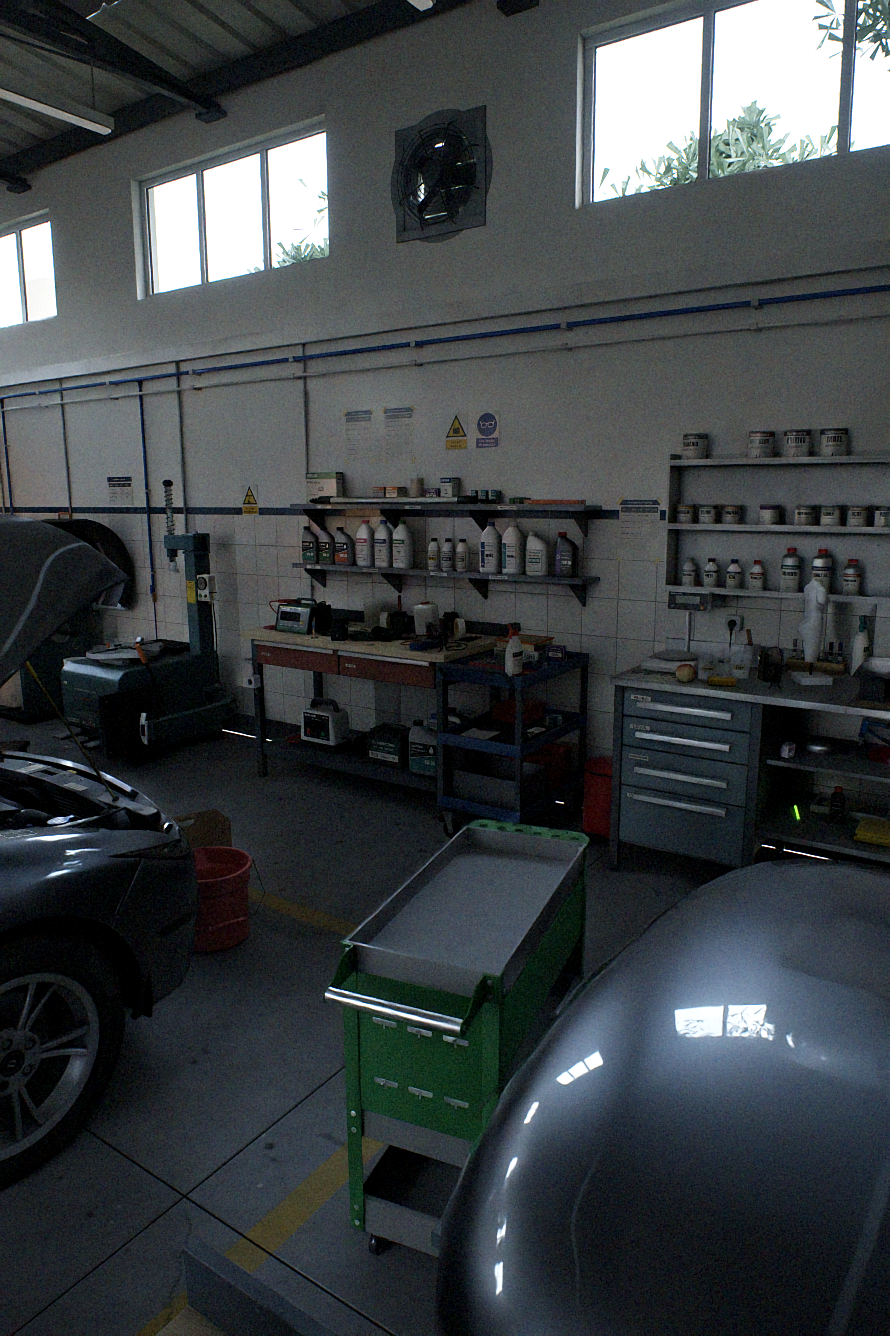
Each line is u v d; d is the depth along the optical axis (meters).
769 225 3.742
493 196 4.452
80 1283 1.871
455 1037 1.735
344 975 1.758
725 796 3.586
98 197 6.176
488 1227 0.878
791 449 3.720
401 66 4.628
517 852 2.371
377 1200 1.902
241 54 5.056
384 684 5.394
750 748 3.490
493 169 4.427
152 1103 2.443
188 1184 2.151
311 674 5.734
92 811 2.895
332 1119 2.380
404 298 4.857
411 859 4.080
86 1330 1.762
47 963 2.155
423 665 4.396
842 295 3.569
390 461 5.093
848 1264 0.746
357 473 5.246
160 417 6.171
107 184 6.100
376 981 1.787
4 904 2.021
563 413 4.430
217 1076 2.559
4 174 6.473
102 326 6.375
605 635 4.499
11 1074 2.136
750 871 1.592
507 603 4.800
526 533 4.663
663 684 3.625
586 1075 0.999
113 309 6.275
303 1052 2.670
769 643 4.035
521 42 4.231
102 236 6.217
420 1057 1.778
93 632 7.051
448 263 4.663
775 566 3.957
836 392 3.702
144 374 6.195
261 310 5.471
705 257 3.914
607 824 4.233
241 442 5.756
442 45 4.473
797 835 3.491
